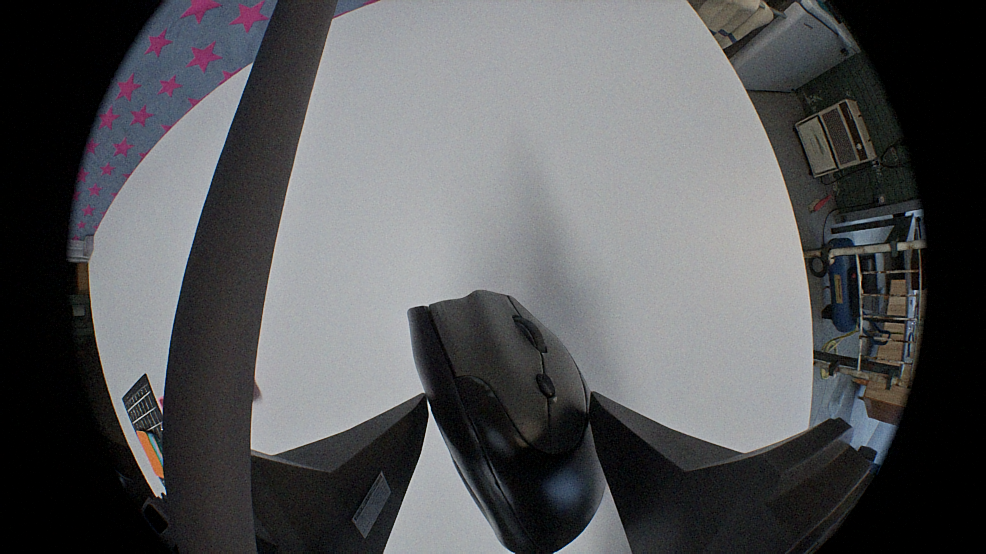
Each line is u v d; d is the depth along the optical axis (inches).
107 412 36.00
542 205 10.80
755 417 11.04
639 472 2.48
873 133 25.26
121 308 9.66
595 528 10.62
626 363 10.81
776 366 11.14
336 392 10.36
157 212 10.02
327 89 10.57
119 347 9.53
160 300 9.96
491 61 10.86
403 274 10.56
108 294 9.53
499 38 10.90
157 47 4.56
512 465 2.97
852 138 28.85
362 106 10.62
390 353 10.48
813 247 46.28
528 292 10.72
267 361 10.25
